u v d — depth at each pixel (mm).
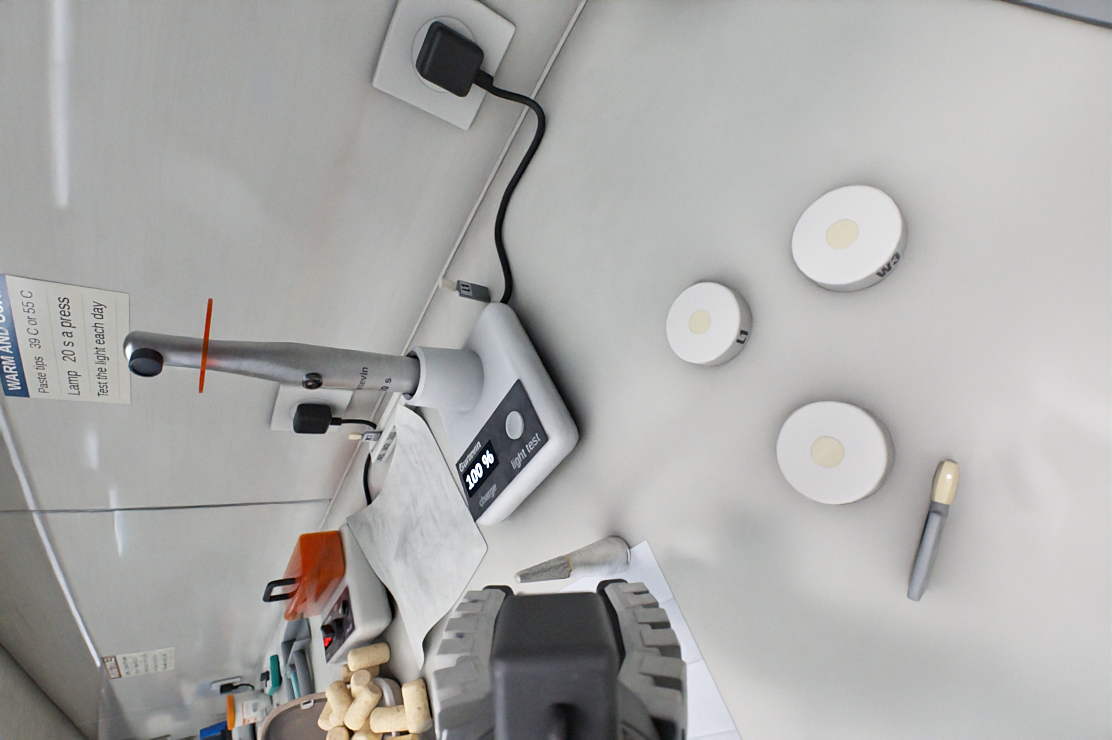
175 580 726
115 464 481
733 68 216
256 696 1171
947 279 144
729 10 219
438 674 121
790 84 193
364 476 588
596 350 279
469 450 325
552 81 340
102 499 513
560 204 320
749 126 208
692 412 222
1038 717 110
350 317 459
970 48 138
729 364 209
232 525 664
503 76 338
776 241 195
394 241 413
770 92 200
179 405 456
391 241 412
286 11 258
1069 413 115
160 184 301
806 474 165
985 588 127
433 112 332
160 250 335
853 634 156
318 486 672
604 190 285
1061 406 117
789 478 170
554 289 317
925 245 149
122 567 638
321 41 278
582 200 301
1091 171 112
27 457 423
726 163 217
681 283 234
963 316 139
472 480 317
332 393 520
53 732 954
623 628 142
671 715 96
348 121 322
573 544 280
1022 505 122
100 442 449
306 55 280
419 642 409
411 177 373
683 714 100
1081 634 106
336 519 698
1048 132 121
